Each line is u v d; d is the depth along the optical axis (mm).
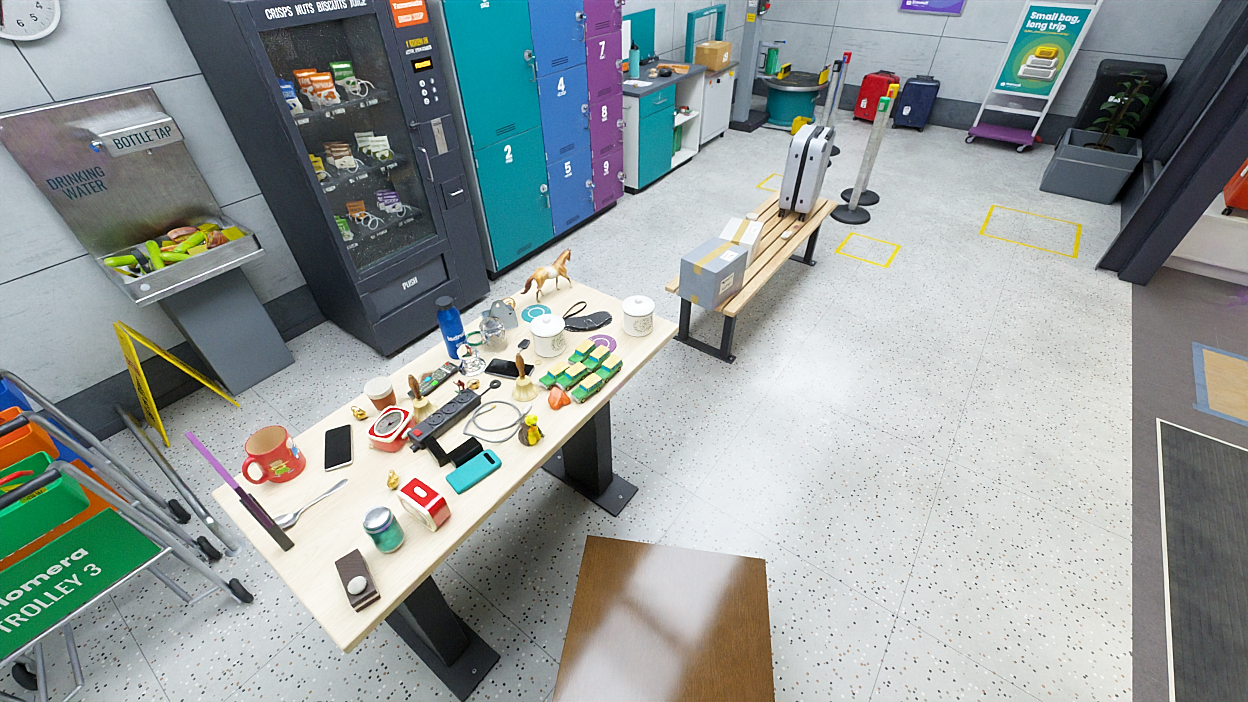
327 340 3269
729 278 2669
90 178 2234
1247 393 2793
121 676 1851
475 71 2884
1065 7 4768
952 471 2449
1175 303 3413
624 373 1630
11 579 1409
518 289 3665
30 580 1445
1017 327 3252
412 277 3011
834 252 3975
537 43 3154
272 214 2892
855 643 1892
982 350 3094
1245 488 2353
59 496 1418
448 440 1438
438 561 1188
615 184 4380
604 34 3590
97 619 2001
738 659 1464
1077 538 2185
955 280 3659
